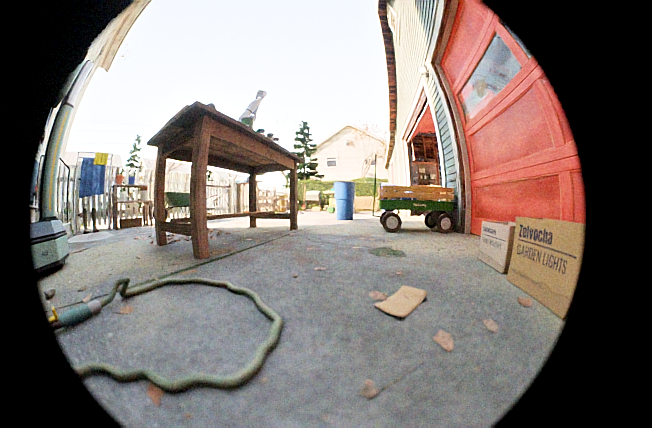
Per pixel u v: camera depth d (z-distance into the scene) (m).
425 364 0.175
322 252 0.974
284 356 0.243
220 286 0.509
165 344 0.200
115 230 1.502
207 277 0.568
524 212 0.484
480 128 0.869
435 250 0.860
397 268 0.658
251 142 1.145
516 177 0.536
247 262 0.781
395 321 0.321
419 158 4.356
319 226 2.227
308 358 0.240
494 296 0.272
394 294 0.445
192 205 0.757
